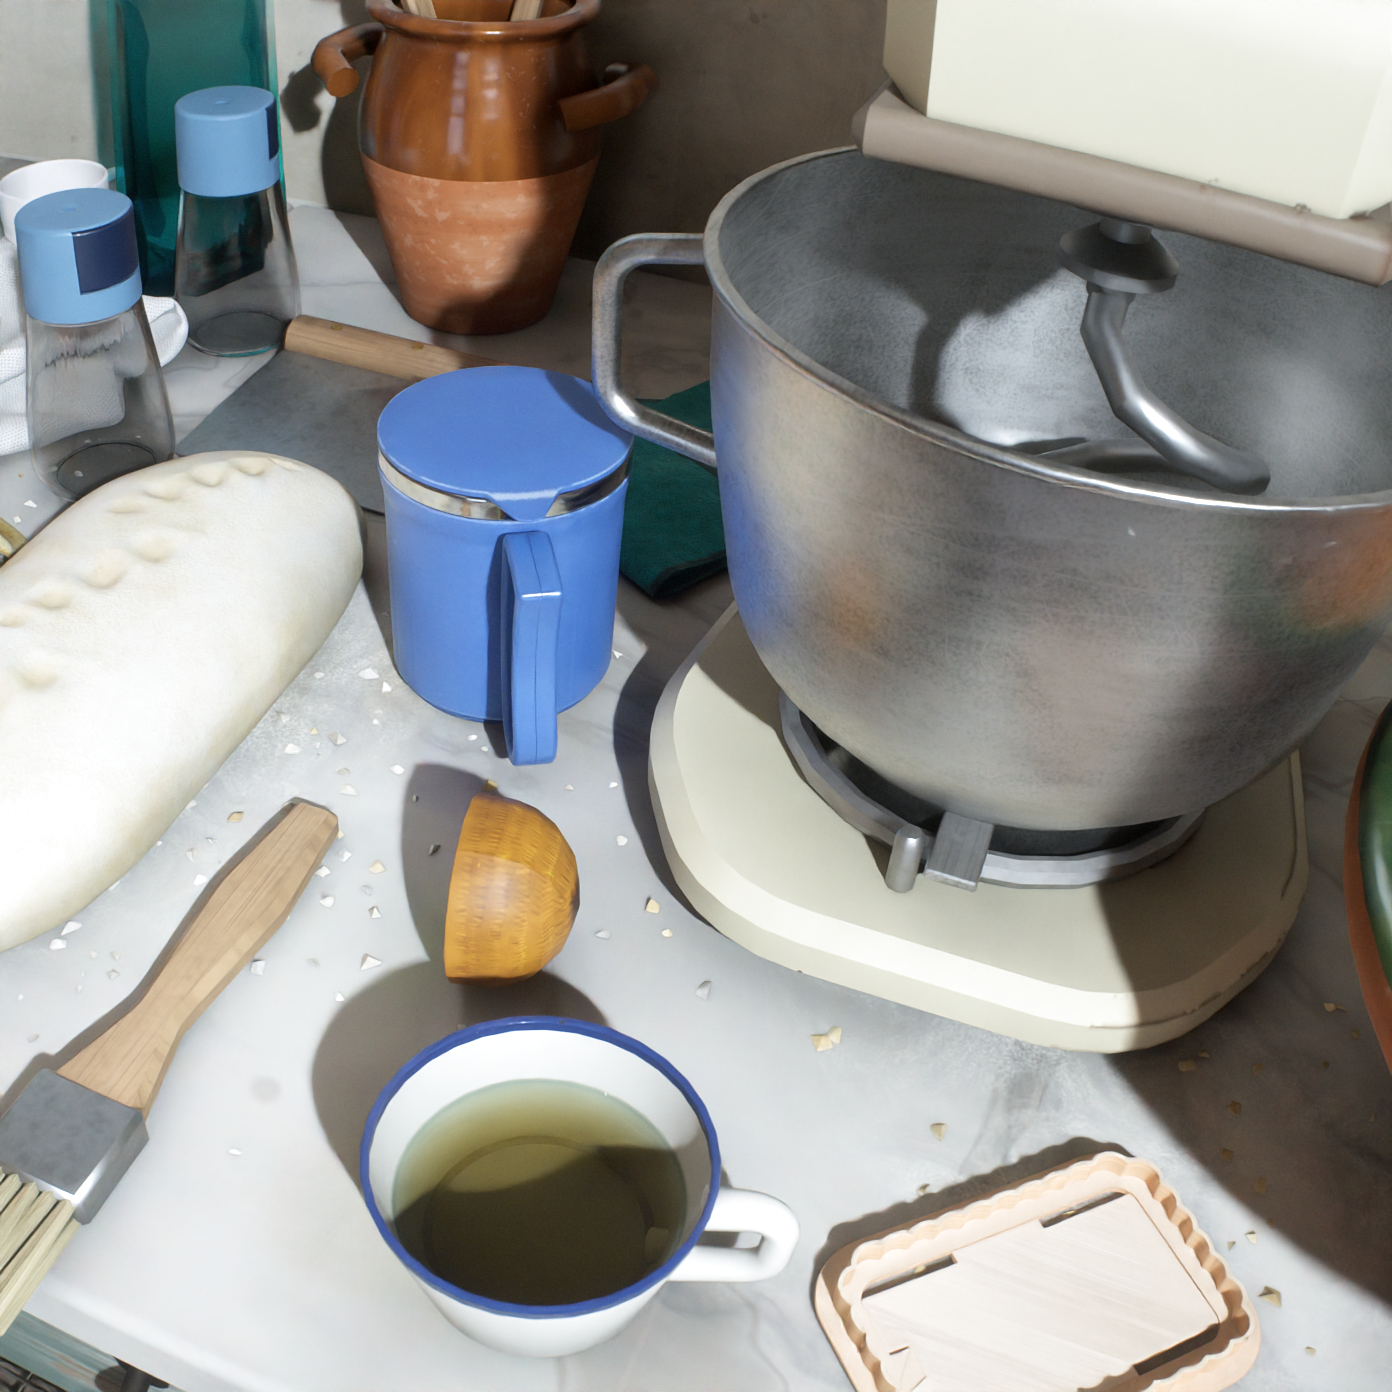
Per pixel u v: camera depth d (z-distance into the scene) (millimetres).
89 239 574
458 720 558
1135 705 377
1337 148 301
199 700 501
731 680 531
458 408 526
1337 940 505
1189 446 397
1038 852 469
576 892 453
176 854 496
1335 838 545
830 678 419
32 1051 430
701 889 468
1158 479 542
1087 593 353
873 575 380
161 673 495
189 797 504
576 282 846
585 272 857
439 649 537
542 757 515
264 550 549
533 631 485
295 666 551
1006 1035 445
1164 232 505
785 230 475
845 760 490
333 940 474
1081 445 499
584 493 501
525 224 737
